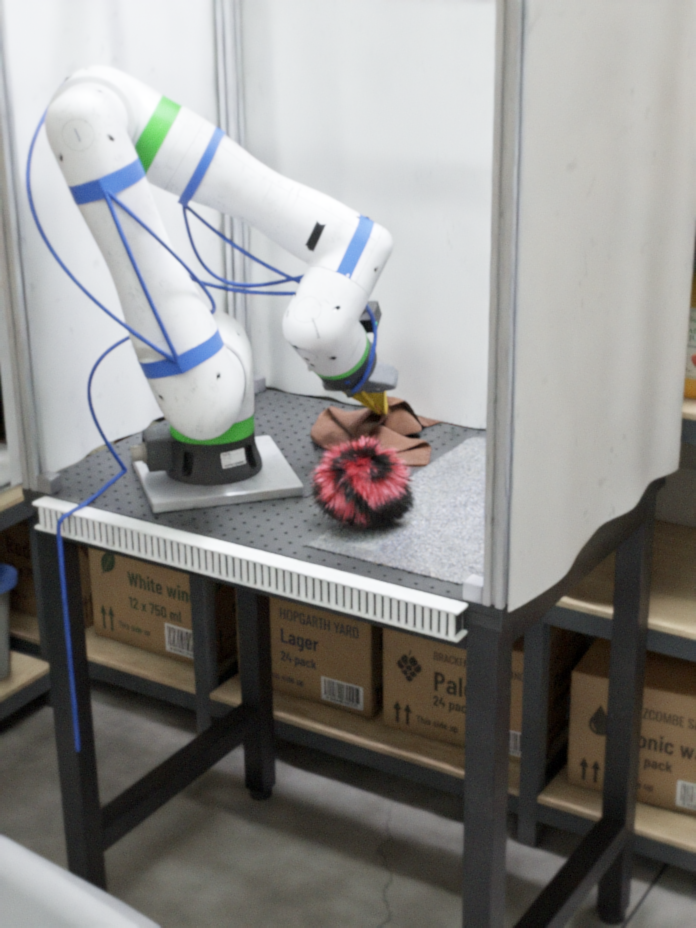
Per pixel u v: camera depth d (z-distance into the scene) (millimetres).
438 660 3096
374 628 3185
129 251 2082
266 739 3136
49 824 3113
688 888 2894
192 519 2330
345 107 2621
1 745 3395
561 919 2502
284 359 2862
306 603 2223
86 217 2109
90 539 2361
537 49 1777
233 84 2682
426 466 2510
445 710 3129
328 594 2147
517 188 1845
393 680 3168
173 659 3503
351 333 2313
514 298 1895
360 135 2631
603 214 2058
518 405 1924
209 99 2706
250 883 2925
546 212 1874
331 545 2225
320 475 2252
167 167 2240
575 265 1975
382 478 2236
